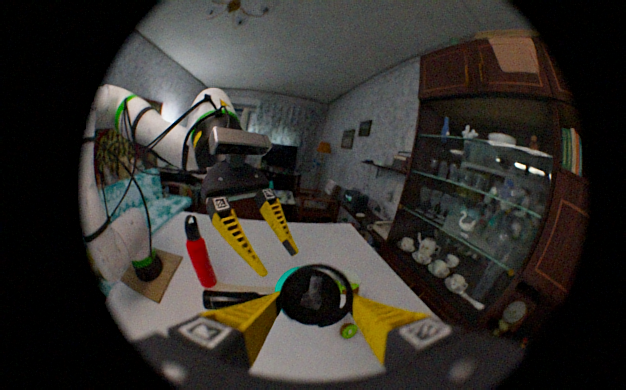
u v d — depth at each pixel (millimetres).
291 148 3176
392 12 603
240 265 508
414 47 978
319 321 96
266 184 222
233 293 316
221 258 499
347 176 2496
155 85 715
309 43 1274
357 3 586
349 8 661
